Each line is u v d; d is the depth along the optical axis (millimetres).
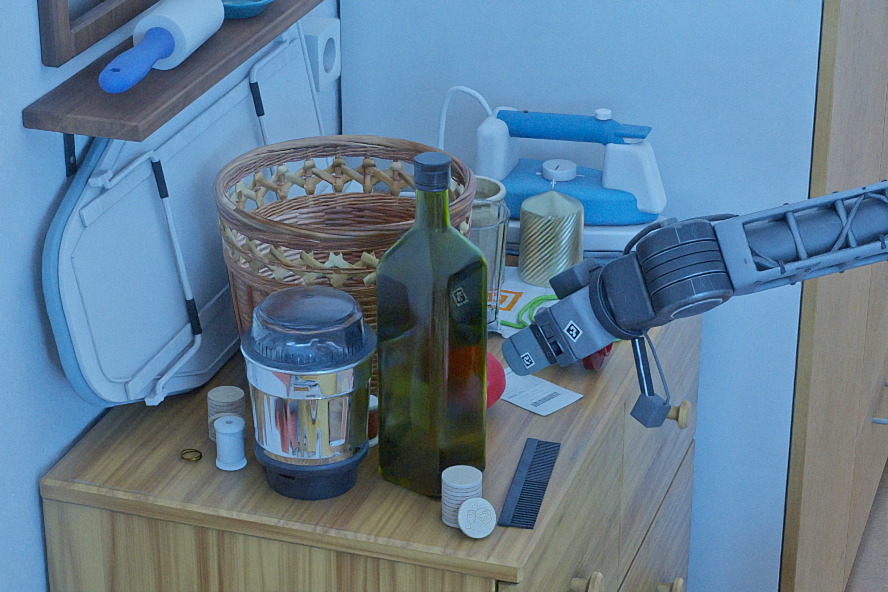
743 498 2708
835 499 3036
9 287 1959
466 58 2594
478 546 1932
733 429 2675
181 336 2142
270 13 2179
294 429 1961
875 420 3366
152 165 2100
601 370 2239
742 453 2684
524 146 2615
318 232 2026
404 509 1989
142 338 2081
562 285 2015
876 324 3238
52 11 1930
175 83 1993
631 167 2457
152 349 2098
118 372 2037
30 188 1971
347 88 2659
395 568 1956
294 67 2420
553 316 1992
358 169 2260
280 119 2381
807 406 2634
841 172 2629
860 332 3051
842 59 2506
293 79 2416
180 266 2135
